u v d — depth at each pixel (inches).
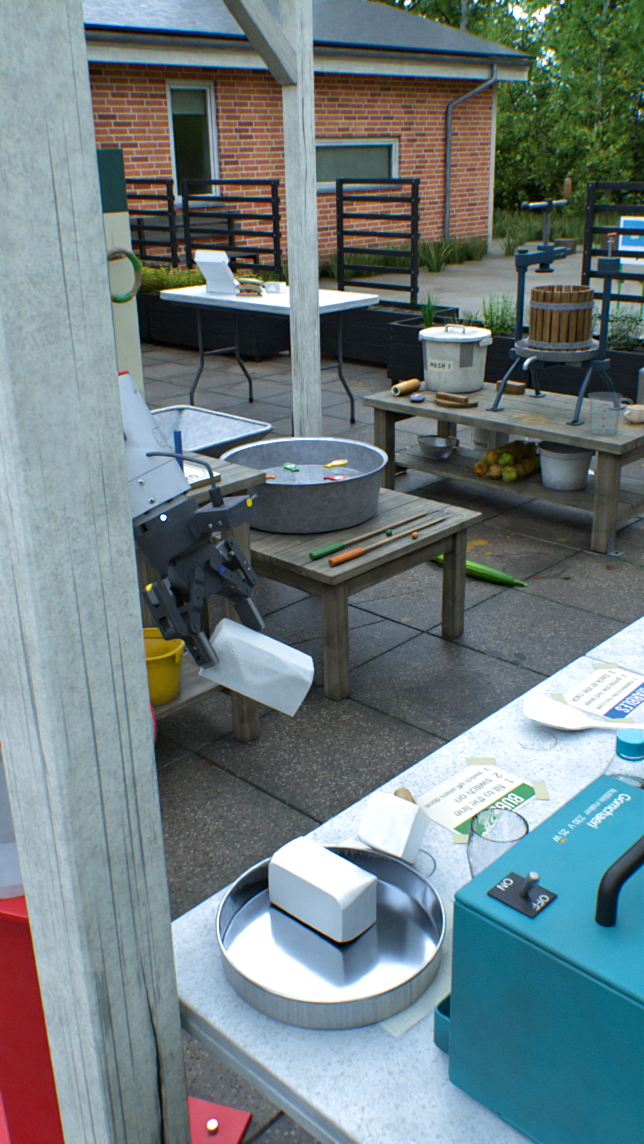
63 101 27.25
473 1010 34.13
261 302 222.50
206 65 419.44
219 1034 39.07
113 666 33.16
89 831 34.13
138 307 343.90
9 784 35.55
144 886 36.63
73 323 29.08
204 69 437.87
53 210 27.80
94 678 32.72
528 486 174.96
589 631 136.90
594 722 58.22
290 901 44.28
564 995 31.04
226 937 43.45
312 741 113.02
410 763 108.59
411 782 53.85
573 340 165.45
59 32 26.71
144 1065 38.97
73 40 27.04
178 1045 40.13
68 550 30.82
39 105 26.80
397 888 46.07
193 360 318.77
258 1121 69.04
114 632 32.85
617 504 160.74
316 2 559.18
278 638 136.99
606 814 36.84
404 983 38.90
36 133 26.93
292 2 161.08
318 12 527.86
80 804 33.57
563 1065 31.93
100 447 30.75
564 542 167.48
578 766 54.89
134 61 395.61
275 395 271.74
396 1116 35.35
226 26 431.97
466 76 535.34
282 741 113.15
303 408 185.15
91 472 30.74
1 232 26.90
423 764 55.39
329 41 457.79
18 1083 58.49
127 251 104.41
